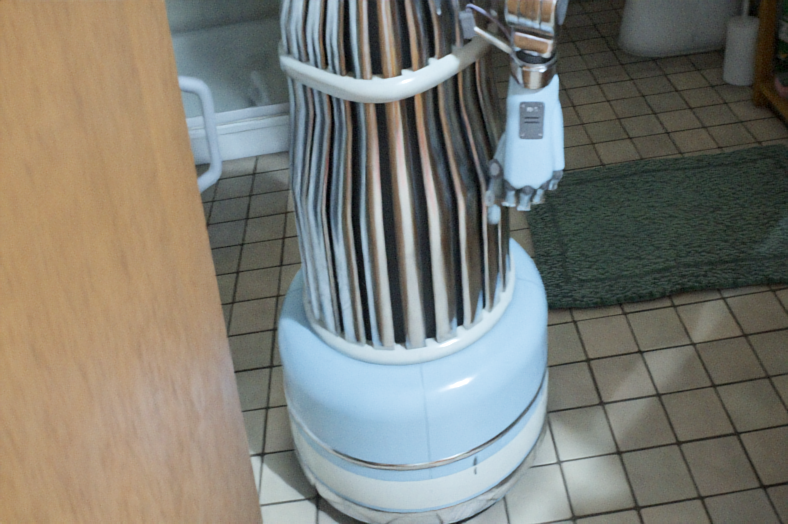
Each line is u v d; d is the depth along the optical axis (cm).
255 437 153.6
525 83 105.7
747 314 162.0
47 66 44.5
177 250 74.8
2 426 36.9
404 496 126.6
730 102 231.0
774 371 149.2
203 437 70.0
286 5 115.9
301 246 130.5
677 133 220.9
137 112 59.1
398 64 107.1
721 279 169.3
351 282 120.4
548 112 107.9
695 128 222.0
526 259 140.9
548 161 109.5
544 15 99.4
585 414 147.5
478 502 129.2
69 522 42.9
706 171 201.8
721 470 133.8
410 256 116.5
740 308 163.6
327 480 132.9
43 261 42.4
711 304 165.7
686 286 169.2
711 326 160.7
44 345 41.7
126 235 55.1
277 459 148.6
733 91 235.7
